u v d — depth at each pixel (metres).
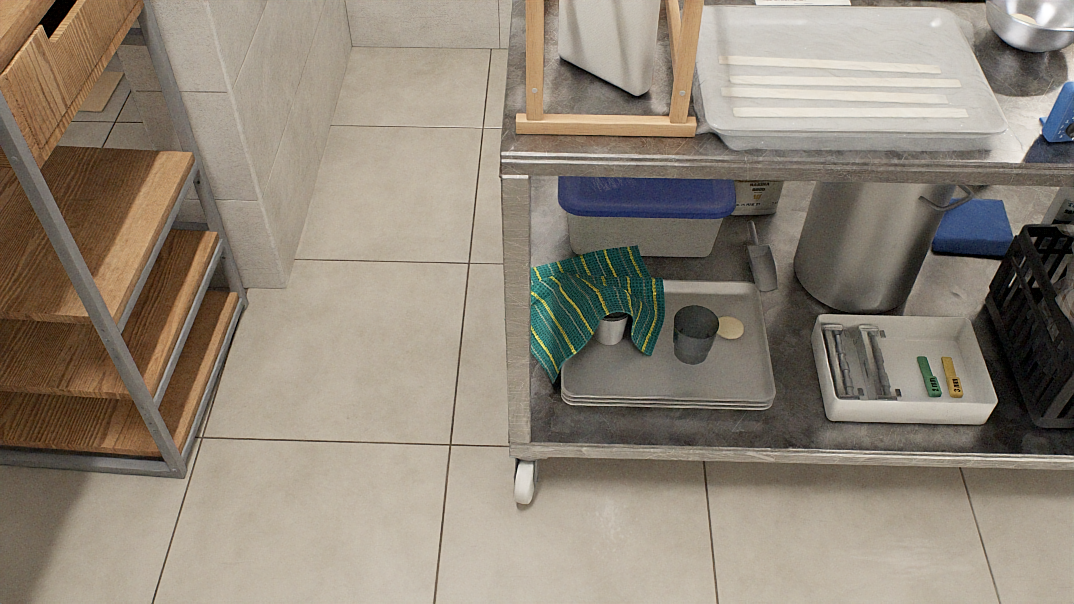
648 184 2.025
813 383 1.883
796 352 1.934
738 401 1.834
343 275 2.326
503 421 2.044
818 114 1.321
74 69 1.441
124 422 1.968
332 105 2.721
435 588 1.799
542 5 1.159
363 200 2.501
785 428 1.814
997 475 1.950
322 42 2.587
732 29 1.462
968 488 1.930
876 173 1.282
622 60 1.326
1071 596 1.778
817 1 1.519
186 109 1.907
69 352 1.845
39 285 1.662
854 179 1.291
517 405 1.705
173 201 1.822
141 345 1.856
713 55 1.418
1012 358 1.885
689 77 1.228
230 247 2.129
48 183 1.837
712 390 1.836
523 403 1.700
